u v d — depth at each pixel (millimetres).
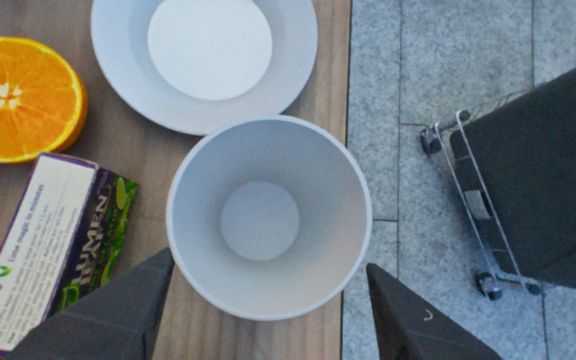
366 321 1103
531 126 784
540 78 1287
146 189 246
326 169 176
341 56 276
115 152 246
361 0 1233
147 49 251
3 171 235
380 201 1156
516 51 1288
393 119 1196
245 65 260
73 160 174
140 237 241
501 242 995
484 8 1292
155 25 255
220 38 260
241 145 172
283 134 165
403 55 1229
